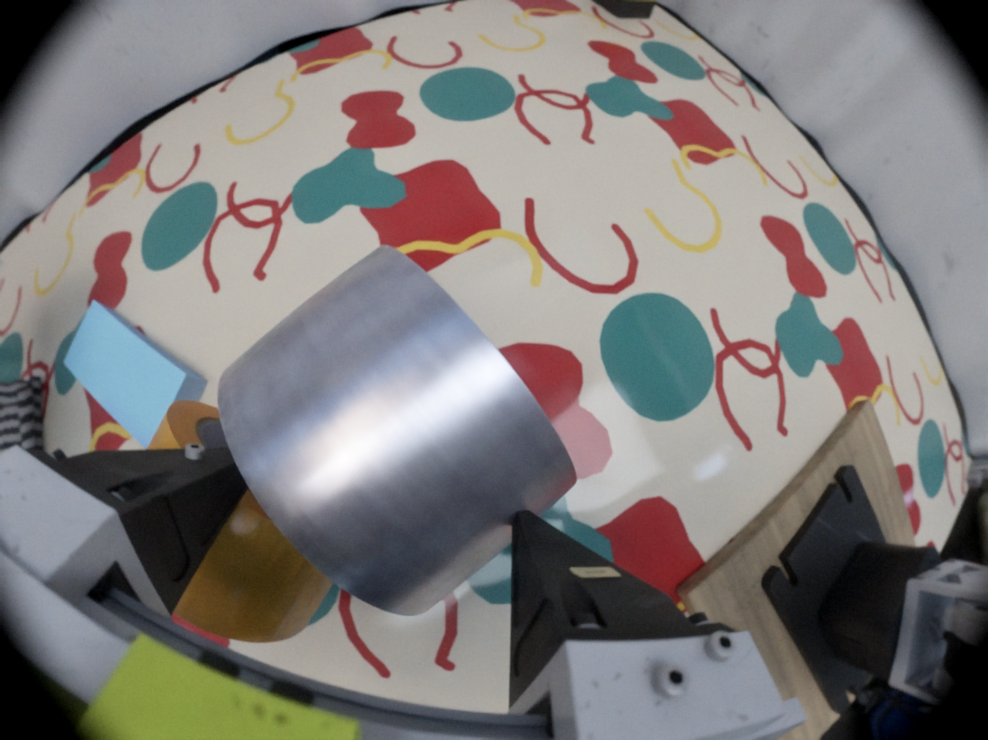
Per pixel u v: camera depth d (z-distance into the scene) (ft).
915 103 0.647
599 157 0.956
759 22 1.004
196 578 0.316
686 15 1.292
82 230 0.787
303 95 0.959
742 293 0.885
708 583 0.641
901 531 0.691
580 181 0.925
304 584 0.408
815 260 0.955
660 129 1.021
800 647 0.585
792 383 0.834
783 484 0.763
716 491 0.749
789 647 0.602
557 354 0.799
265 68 1.000
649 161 0.973
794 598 0.606
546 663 0.183
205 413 0.506
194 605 0.310
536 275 0.841
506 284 0.830
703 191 0.965
